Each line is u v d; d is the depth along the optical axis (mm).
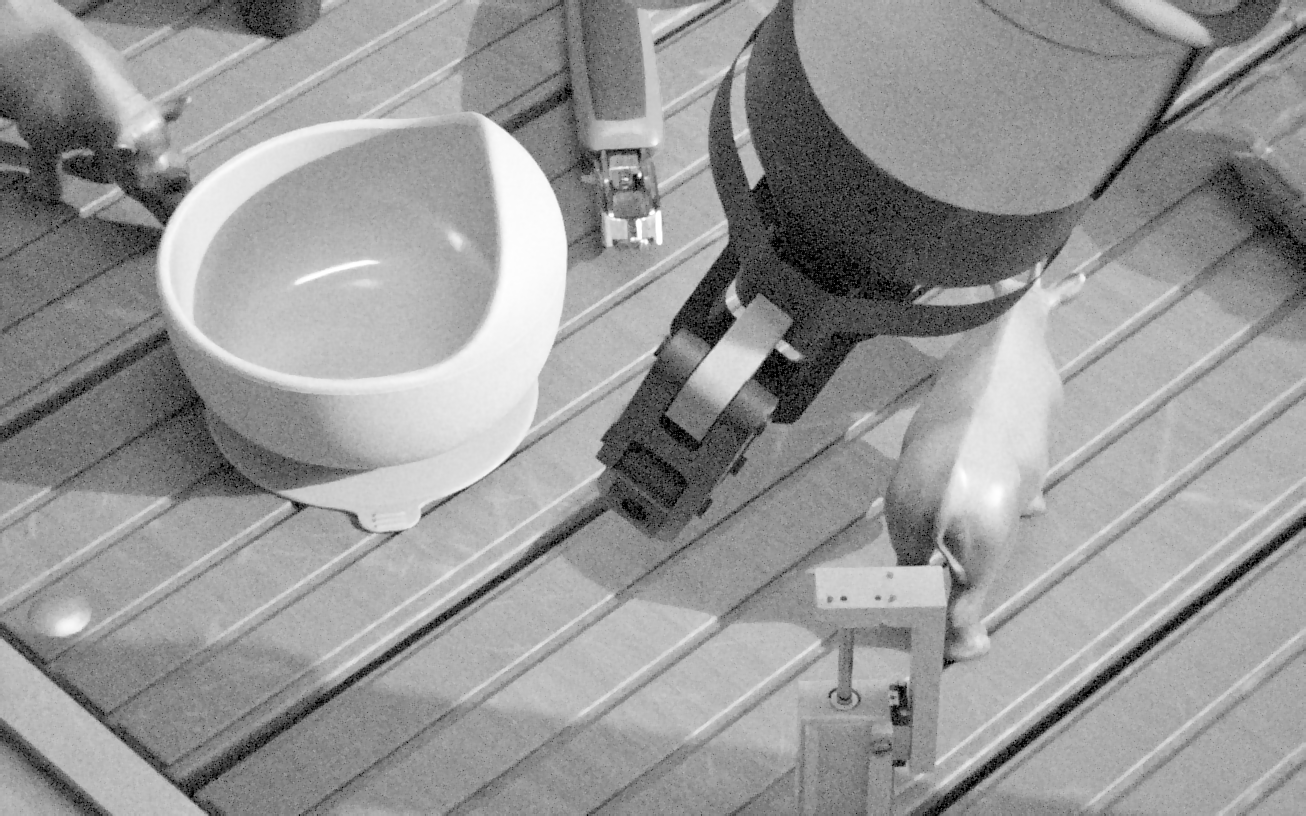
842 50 736
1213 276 1198
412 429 1093
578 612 1094
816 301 772
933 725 995
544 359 1122
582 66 1238
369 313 1164
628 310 1186
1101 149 734
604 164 1210
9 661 1081
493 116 1257
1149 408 1156
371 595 1100
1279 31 1287
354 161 1168
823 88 745
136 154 1182
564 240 1119
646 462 815
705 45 1280
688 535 1116
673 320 820
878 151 742
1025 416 1079
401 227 1178
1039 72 711
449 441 1106
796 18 753
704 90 1266
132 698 1074
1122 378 1162
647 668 1080
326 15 1293
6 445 1148
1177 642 1085
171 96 1266
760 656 1082
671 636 1087
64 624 1090
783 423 820
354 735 1061
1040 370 1092
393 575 1105
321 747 1058
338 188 1172
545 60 1275
